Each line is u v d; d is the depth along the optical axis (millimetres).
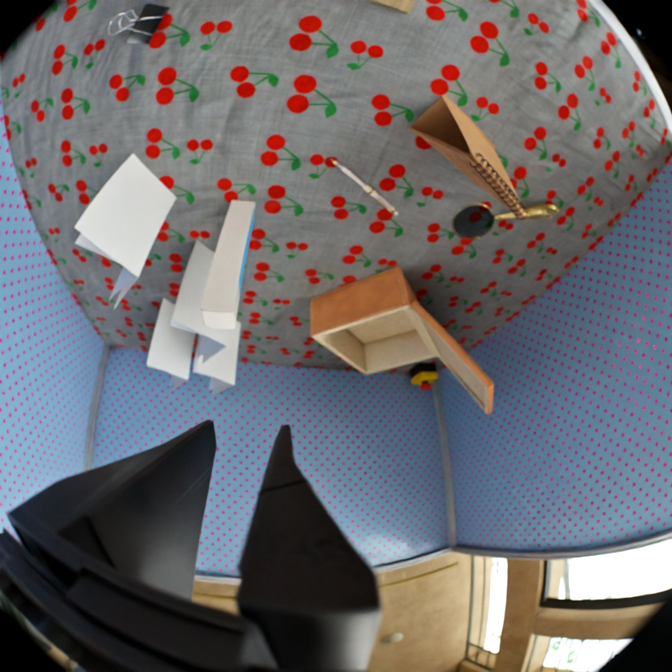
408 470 834
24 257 290
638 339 321
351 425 861
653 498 188
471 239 451
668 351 242
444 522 767
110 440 609
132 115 217
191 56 174
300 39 180
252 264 493
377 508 748
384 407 922
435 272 531
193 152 291
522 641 512
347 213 407
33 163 199
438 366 968
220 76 207
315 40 182
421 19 150
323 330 537
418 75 217
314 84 232
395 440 875
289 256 482
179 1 101
